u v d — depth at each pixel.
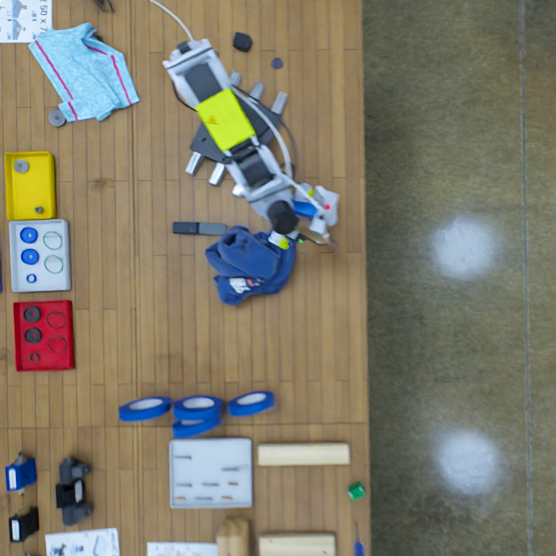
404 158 1.784
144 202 0.884
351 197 0.884
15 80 0.884
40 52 0.879
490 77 1.784
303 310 0.884
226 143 0.520
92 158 0.884
